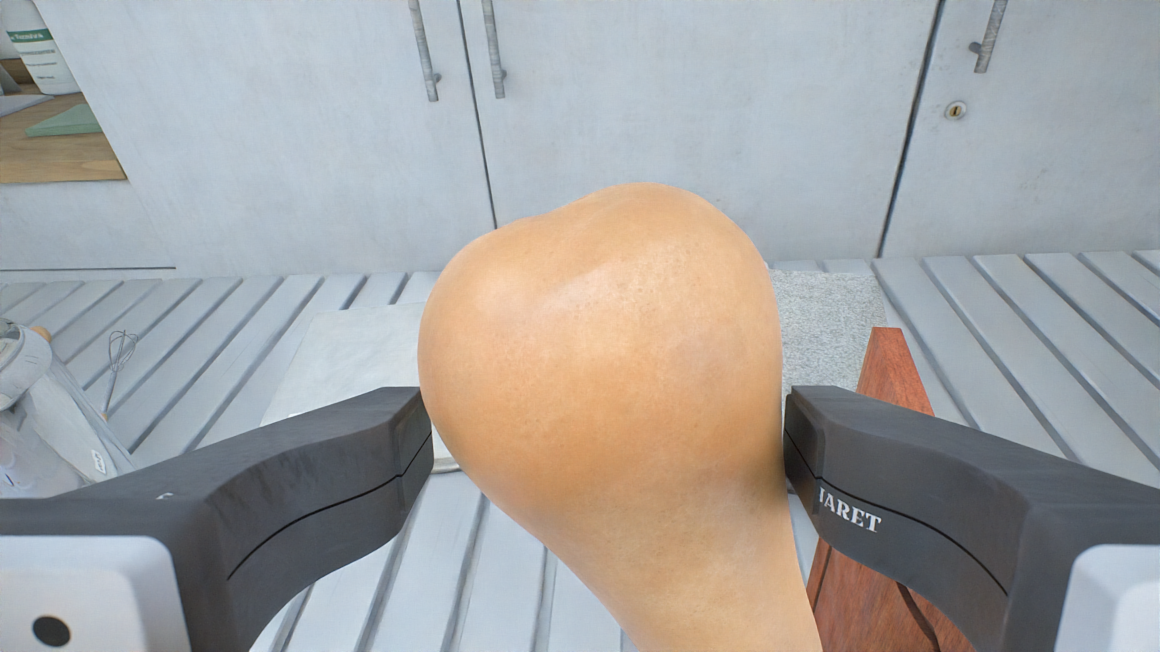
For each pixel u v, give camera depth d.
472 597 0.384
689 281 0.088
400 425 0.105
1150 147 0.730
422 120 0.794
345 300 0.689
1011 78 0.701
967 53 0.690
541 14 0.708
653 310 0.085
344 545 0.098
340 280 0.726
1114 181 0.757
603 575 0.103
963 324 0.571
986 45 0.651
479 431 0.093
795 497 0.427
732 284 0.093
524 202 0.848
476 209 0.862
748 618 0.105
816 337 0.506
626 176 0.812
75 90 1.255
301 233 0.913
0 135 1.027
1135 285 0.600
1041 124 0.726
